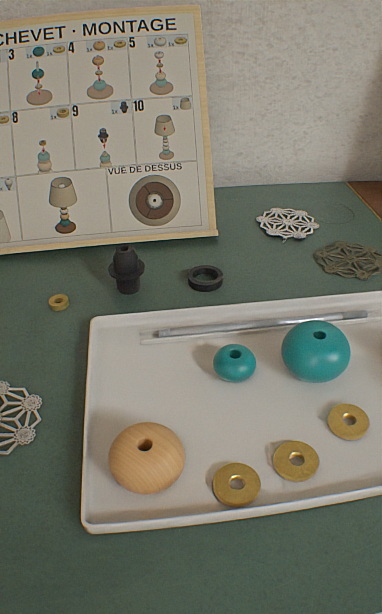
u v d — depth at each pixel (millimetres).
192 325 481
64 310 510
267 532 310
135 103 579
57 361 448
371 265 563
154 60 570
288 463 344
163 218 611
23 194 587
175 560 296
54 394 415
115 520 315
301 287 535
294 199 715
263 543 304
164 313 482
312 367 391
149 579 285
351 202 708
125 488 320
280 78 671
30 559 294
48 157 581
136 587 280
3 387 417
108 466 351
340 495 314
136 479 311
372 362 433
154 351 452
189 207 611
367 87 691
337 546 299
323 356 389
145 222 610
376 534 303
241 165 758
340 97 699
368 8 610
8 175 580
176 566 292
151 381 421
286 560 293
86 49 559
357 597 269
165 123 587
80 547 302
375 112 720
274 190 741
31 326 489
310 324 416
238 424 382
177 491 334
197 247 607
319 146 750
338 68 668
